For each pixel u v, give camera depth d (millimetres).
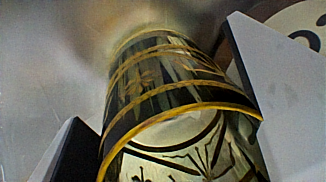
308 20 96
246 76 58
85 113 130
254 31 65
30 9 104
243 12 125
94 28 113
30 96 120
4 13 102
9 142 127
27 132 127
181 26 121
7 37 106
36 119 125
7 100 118
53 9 106
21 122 124
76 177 85
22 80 115
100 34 114
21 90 117
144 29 118
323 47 84
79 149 92
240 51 62
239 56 64
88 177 89
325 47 84
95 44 116
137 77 85
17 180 138
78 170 87
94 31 113
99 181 70
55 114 126
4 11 101
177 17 119
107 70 123
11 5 101
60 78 119
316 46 86
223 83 78
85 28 112
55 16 107
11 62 111
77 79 121
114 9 111
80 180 86
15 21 104
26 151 132
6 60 110
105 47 118
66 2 106
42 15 106
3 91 116
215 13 122
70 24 110
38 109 123
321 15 95
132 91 80
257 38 62
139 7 113
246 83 57
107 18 112
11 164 133
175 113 64
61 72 118
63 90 122
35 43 110
